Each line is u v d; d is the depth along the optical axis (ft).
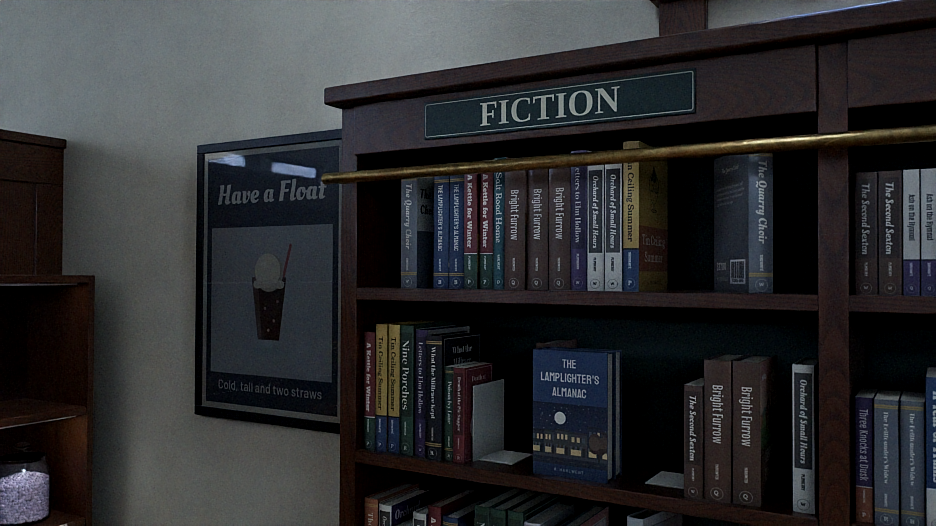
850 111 3.777
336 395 6.447
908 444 3.597
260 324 6.896
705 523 4.922
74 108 8.405
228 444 7.139
